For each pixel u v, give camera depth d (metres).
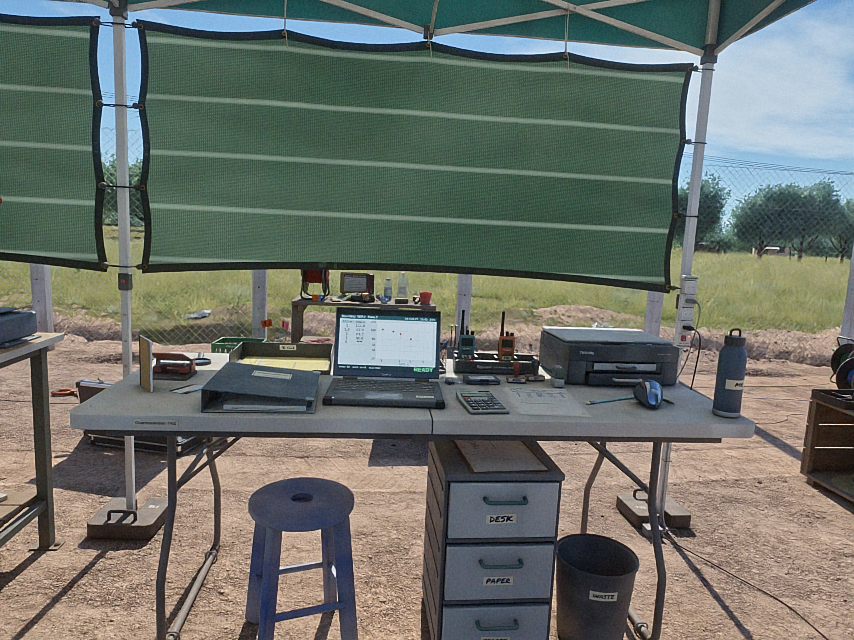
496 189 2.306
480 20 2.280
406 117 2.237
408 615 1.918
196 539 2.318
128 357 2.293
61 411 3.761
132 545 2.254
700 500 2.888
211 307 8.604
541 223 2.353
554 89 2.281
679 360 2.490
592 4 2.279
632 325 8.523
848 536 2.592
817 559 2.386
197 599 1.949
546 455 1.769
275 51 2.168
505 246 2.345
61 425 3.509
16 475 2.809
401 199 2.286
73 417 1.478
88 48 2.131
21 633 1.753
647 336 2.150
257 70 2.177
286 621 1.861
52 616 1.833
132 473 2.362
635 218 2.379
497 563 1.644
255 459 3.135
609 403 1.794
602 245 2.393
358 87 2.221
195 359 2.078
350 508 1.687
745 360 1.678
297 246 2.277
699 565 2.298
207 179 2.204
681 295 2.444
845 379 4.917
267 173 2.223
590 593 1.729
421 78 2.227
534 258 2.375
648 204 2.382
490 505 1.617
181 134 2.190
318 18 2.224
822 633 1.925
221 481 2.849
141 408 1.538
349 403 1.640
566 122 2.298
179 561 2.162
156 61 2.155
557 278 2.407
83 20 2.111
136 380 1.803
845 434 3.201
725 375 1.689
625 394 1.909
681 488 3.020
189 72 2.170
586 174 2.347
